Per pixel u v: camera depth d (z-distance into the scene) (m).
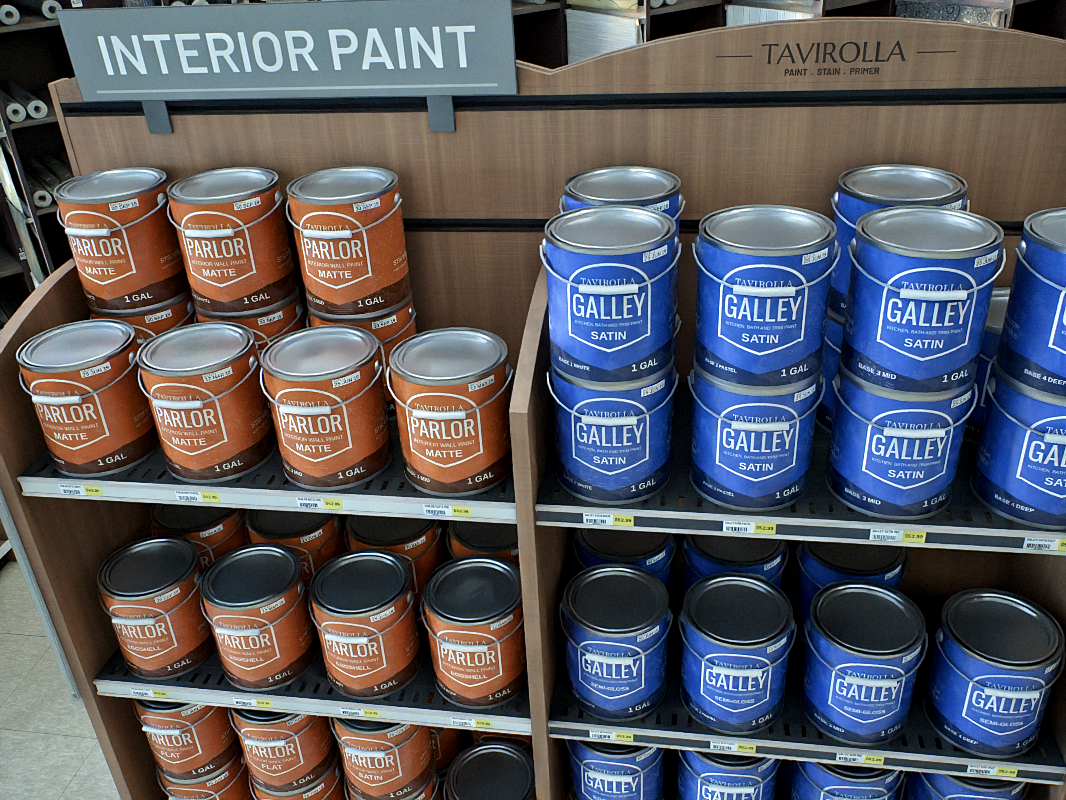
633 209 1.297
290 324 1.573
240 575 1.656
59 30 3.536
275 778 1.761
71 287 1.613
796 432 1.276
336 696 1.648
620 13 2.863
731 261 1.169
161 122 1.569
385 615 1.566
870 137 1.410
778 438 1.269
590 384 1.269
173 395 1.384
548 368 1.452
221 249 1.470
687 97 1.422
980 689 1.421
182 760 1.788
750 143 1.441
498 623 1.529
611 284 1.193
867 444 1.262
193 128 1.571
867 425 1.251
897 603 1.512
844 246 1.355
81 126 1.601
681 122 1.442
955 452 1.266
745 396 1.243
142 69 1.525
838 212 1.345
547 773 1.619
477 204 1.557
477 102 1.490
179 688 1.682
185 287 1.611
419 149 1.528
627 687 1.533
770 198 1.477
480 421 1.345
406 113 1.502
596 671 1.527
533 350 1.344
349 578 1.634
